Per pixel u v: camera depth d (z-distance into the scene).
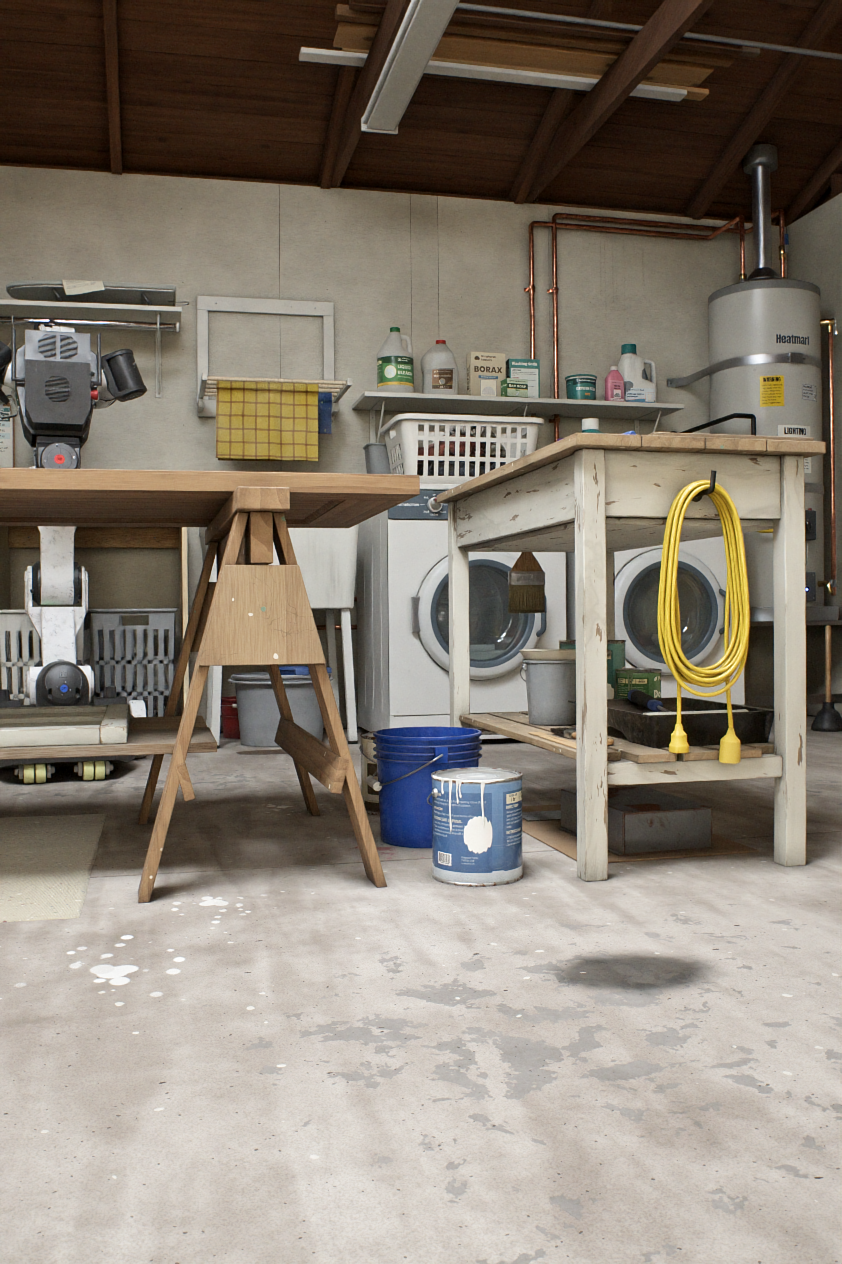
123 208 4.550
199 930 1.686
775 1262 0.790
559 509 2.116
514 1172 0.934
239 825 2.551
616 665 2.735
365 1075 1.142
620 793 2.409
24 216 4.460
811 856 2.151
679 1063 1.161
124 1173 0.935
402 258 4.821
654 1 4.017
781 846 2.080
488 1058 1.184
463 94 4.398
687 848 2.208
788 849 2.065
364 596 4.490
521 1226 0.848
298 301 4.701
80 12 3.857
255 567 1.881
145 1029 1.274
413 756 2.275
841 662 4.883
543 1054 1.192
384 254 4.802
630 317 5.066
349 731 4.191
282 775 3.364
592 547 1.971
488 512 2.570
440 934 1.657
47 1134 1.006
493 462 4.362
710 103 4.542
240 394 4.279
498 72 4.016
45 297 4.357
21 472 1.836
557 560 4.169
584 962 1.512
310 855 2.222
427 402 4.638
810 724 4.729
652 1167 0.938
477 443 4.144
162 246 4.587
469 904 1.829
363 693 4.536
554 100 4.414
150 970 1.492
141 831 2.484
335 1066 1.166
